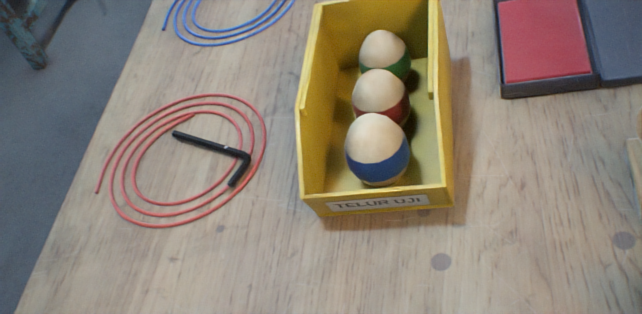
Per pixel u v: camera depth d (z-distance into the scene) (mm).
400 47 522
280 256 477
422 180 481
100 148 615
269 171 536
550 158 468
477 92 529
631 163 428
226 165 554
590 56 513
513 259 425
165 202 541
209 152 570
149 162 583
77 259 531
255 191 526
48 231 1820
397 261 448
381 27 546
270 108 586
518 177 465
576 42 515
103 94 2173
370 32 551
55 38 2498
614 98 487
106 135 625
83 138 2049
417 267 440
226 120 592
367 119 452
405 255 449
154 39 711
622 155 453
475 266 429
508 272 420
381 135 448
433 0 499
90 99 2175
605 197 435
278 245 484
